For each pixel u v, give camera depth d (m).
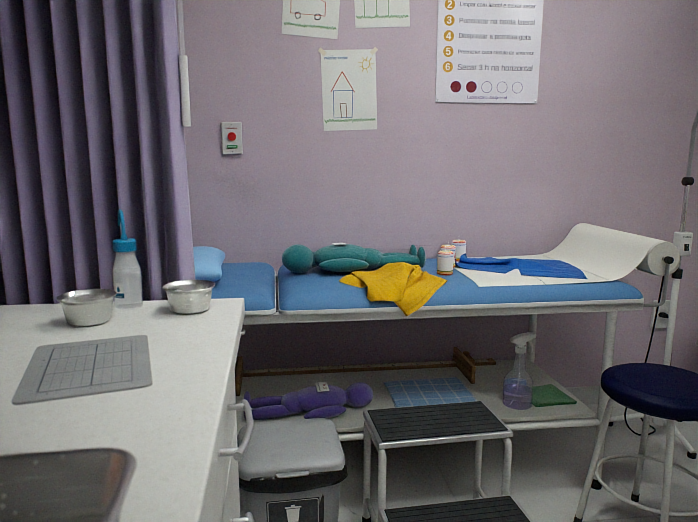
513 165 2.296
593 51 2.248
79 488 0.386
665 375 1.605
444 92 2.202
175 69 0.976
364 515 1.717
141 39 0.945
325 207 2.234
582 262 2.059
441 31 2.157
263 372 2.204
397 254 2.030
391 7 2.120
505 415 1.871
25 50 0.957
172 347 0.714
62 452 0.386
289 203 2.214
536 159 2.303
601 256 2.008
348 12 2.106
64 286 1.007
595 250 2.064
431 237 2.311
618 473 2.008
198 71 2.081
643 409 1.478
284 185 2.198
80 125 0.987
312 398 1.848
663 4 2.246
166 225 1.094
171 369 0.641
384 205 2.262
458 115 2.230
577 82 2.264
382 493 1.495
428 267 2.030
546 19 2.201
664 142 2.358
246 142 2.150
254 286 1.757
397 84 2.178
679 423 2.380
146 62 0.975
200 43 2.063
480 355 2.439
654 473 2.008
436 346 2.406
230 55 2.084
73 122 0.959
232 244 2.217
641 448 1.781
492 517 1.452
